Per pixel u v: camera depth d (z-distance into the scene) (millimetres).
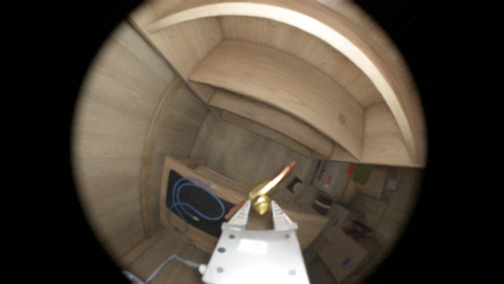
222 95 547
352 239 287
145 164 352
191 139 819
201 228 423
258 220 428
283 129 536
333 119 283
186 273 253
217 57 297
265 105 542
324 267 430
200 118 823
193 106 651
